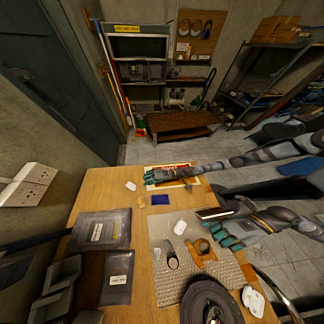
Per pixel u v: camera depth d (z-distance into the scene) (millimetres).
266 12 1470
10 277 120
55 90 576
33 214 317
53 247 363
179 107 2375
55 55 607
